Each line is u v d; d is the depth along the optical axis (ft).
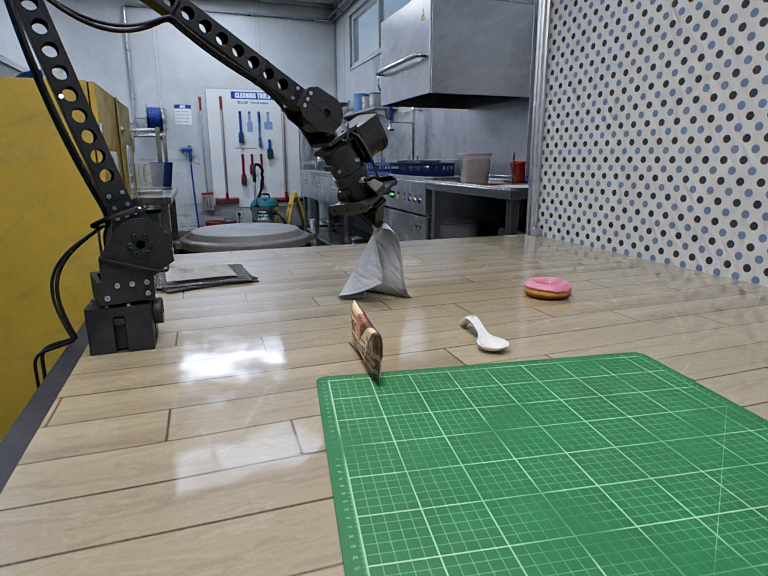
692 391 1.943
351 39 20.687
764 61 3.460
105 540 1.202
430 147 14.376
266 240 6.713
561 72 5.397
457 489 1.374
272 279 3.836
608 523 1.241
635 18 4.440
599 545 1.170
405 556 1.141
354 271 3.263
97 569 1.115
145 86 20.501
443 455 1.533
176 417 1.782
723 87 3.750
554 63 5.489
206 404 1.877
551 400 1.879
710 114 3.866
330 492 1.379
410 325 2.764
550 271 4.074
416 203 9.794
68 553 1.160
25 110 4.521
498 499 1.333
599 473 1.440
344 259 4.591
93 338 2.328
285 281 3.771
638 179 4.563
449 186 8.398
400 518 1.264
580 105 5.173
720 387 1.996
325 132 2.794
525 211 9.888
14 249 4.731
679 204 4.189
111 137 5.367
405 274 3.986
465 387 1.990
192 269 3.941
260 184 22.208
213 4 20.645
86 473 1.461
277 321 2.840
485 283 3.689
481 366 2.191
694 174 4.037
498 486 1.386
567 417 1.754
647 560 1.124
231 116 21.774
